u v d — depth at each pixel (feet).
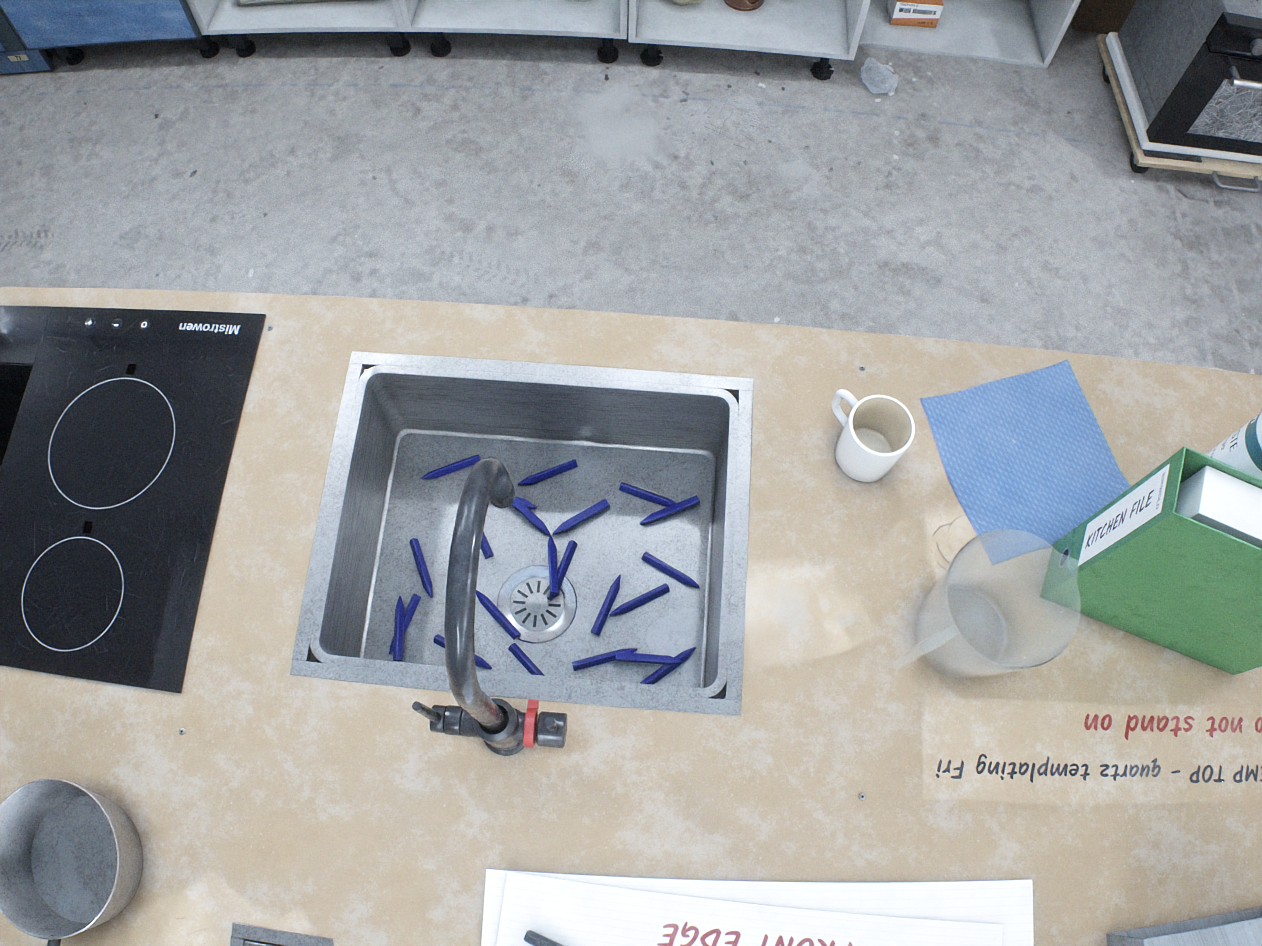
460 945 3.269
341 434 3.977
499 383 4.100
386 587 4.360
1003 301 7.609
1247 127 7.227
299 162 8.099
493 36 8.635
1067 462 3.948
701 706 3.583
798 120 8.268
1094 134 8.295
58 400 4.025
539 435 4.594
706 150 8.131
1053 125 8.318
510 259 7.716
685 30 7.964
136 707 3.560
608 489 4.536
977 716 3.570
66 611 3.678
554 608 4.328
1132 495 3.131
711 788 3.479
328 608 3.766
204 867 3.347
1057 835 3.401
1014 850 3.385
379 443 4.345
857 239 7.808
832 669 3.639
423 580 4.341
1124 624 3.625
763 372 4.093
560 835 3.416
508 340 4.144
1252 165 7.703
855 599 3.738
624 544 4.440
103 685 3.588
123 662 3.607
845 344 4.145
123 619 3.671
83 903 3.263
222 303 4.217
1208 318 7.590
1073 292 7.654
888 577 3.770
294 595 3.733
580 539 4.448
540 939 3.217
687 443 4.543
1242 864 3.336
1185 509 2.899
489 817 3.437
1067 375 4.099
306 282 7.645
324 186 7.998
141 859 3.322
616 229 7.824
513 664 4.238
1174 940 2.982
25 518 3.822
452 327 4.167
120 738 3.514
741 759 3.517
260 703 3.576
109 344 4.127
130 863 3.201
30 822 3.311
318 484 3.902
